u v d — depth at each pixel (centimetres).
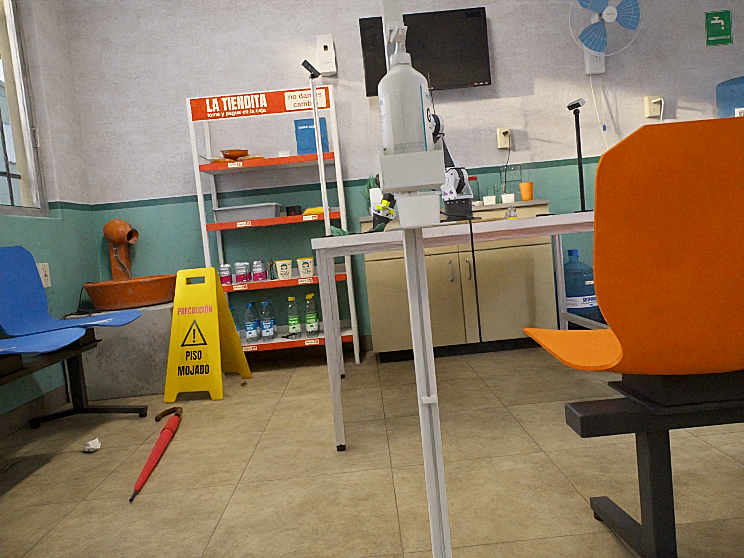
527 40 336.0
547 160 341.1
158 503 160.6
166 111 333.9
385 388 257.9
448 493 149.3
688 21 337.5
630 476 148.9
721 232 78.4
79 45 330.2
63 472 192.4
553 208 343.1
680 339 83.4
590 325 255.5
